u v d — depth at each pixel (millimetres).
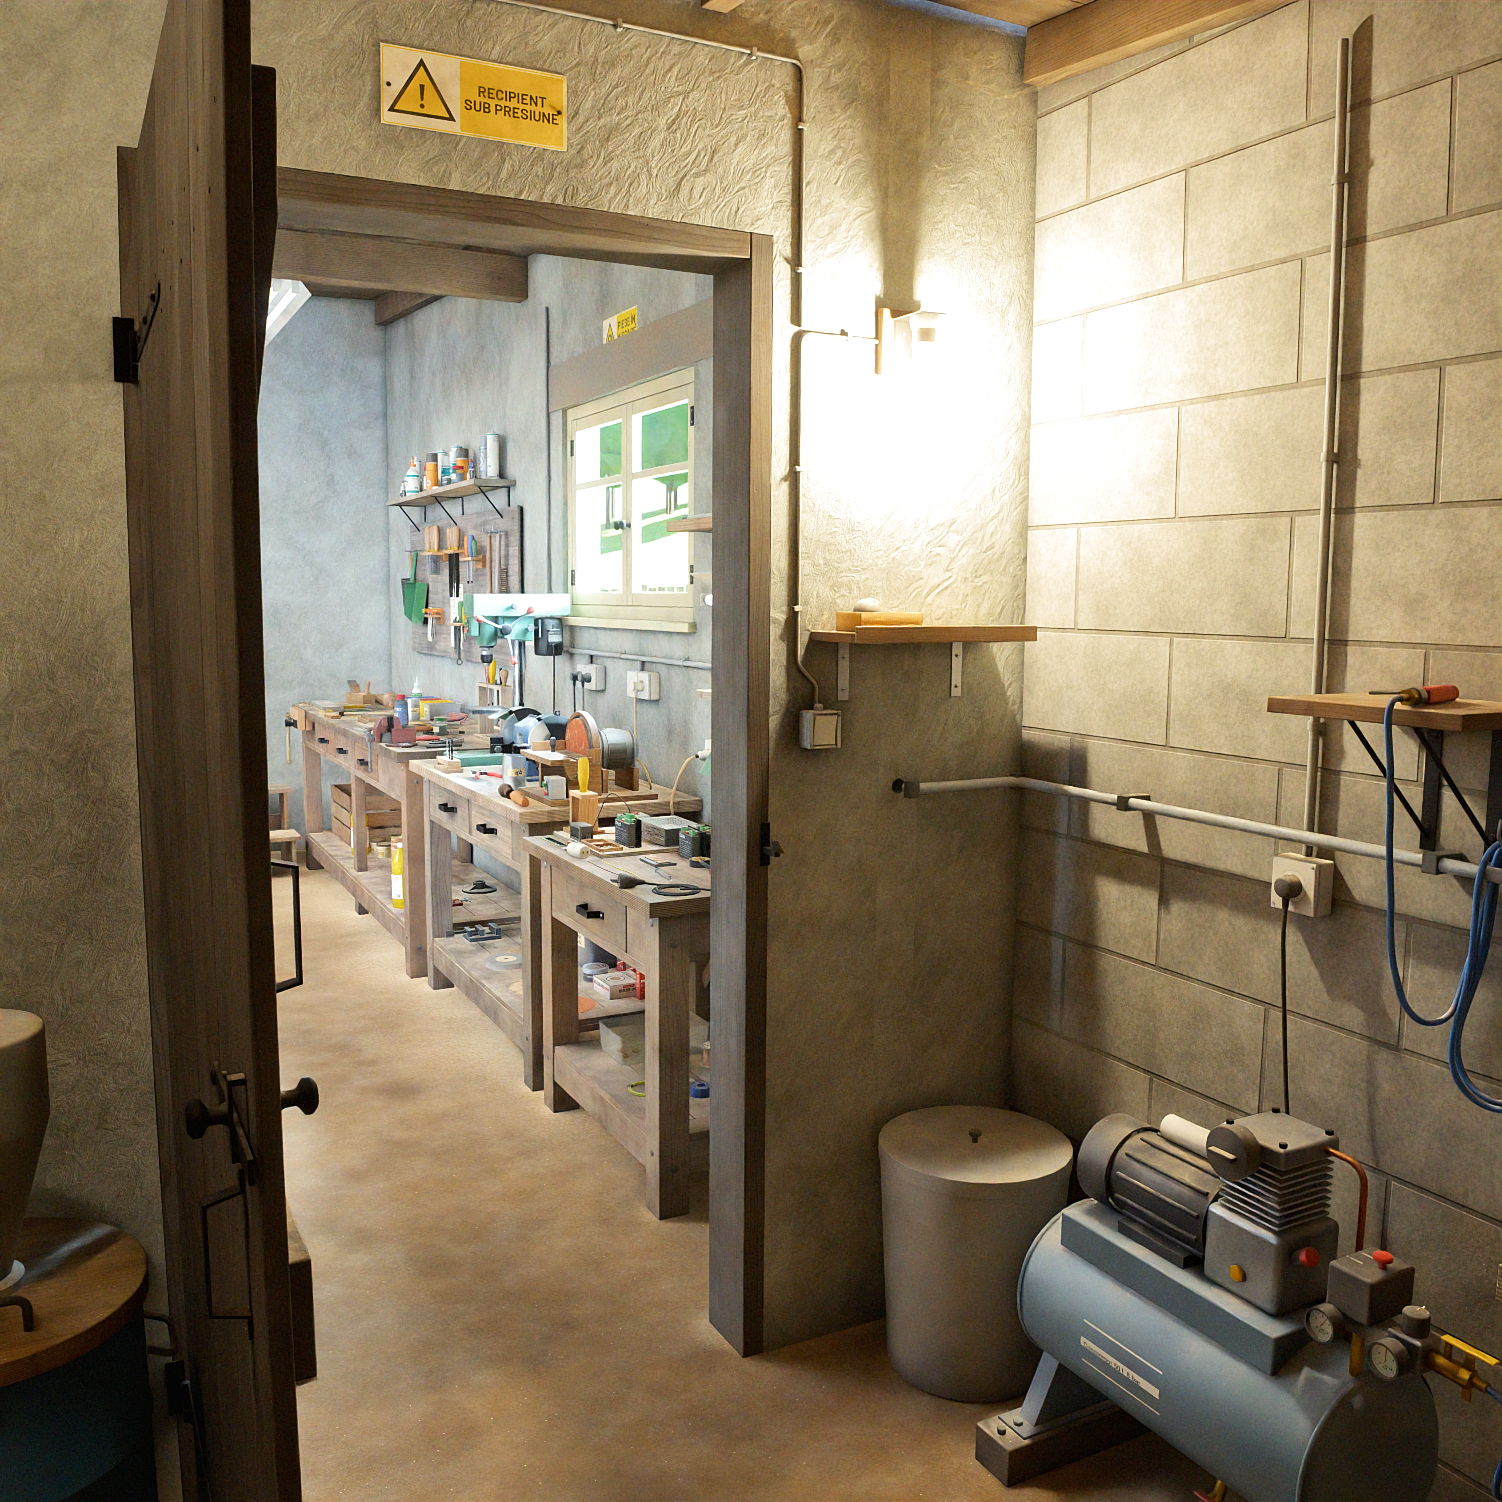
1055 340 2553
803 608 2435
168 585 1537
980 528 2600
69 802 1905
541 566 5248
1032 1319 2191
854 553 2473
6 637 1844
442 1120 3710
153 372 1624
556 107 2123
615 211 2190
